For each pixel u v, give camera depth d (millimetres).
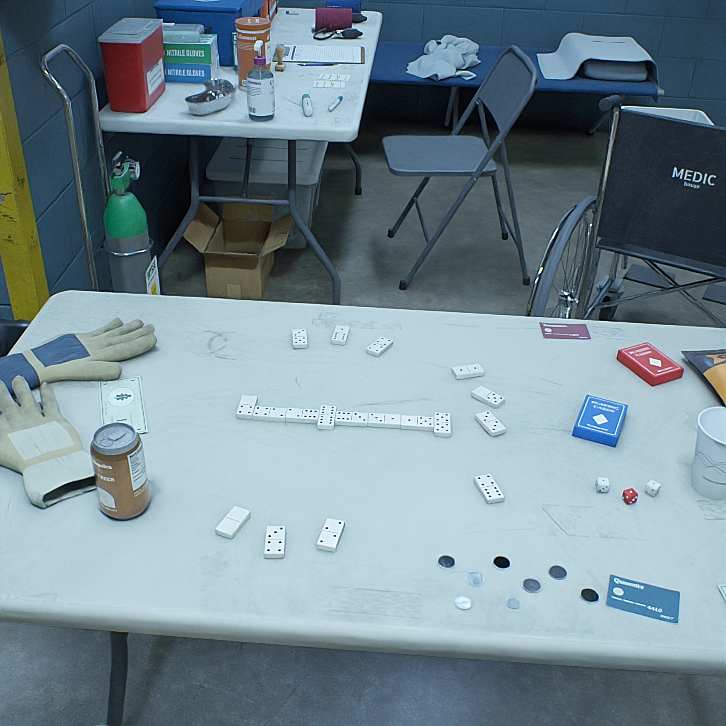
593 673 1865
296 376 1457
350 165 4253
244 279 3103
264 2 3324
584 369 1496
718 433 1245
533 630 1034
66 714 1750
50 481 1187
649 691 1830
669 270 3425
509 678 1850
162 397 1399
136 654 1876
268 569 1103
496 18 4495
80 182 2185
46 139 2256
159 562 1108
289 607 1054
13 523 1157
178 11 2885
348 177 4125
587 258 2485
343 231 3638
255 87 2454
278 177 3275
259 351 1516
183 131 2517
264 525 1167
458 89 4439
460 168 3067
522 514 1197
